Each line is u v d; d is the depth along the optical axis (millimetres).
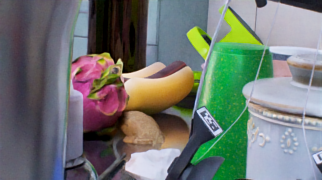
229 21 852
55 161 170
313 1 384
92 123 622
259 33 2633
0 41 141
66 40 167
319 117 423
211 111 537
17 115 150
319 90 445
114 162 564
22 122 152
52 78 161
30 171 158
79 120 270
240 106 528
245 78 528
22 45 147
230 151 530
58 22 159
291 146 433
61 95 168
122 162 583
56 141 169
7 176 151
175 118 755
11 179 152
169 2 2390
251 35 850
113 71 592
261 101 439
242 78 528
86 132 647
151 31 2343
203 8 2662
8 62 144
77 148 270
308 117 422
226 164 531
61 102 169
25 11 146
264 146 448
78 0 170
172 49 2460
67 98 176
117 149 622
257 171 457
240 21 861
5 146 148
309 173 430
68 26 166
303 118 397
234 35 849
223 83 532
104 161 584
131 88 705
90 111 609
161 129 703
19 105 150
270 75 540
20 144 152
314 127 423
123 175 549
